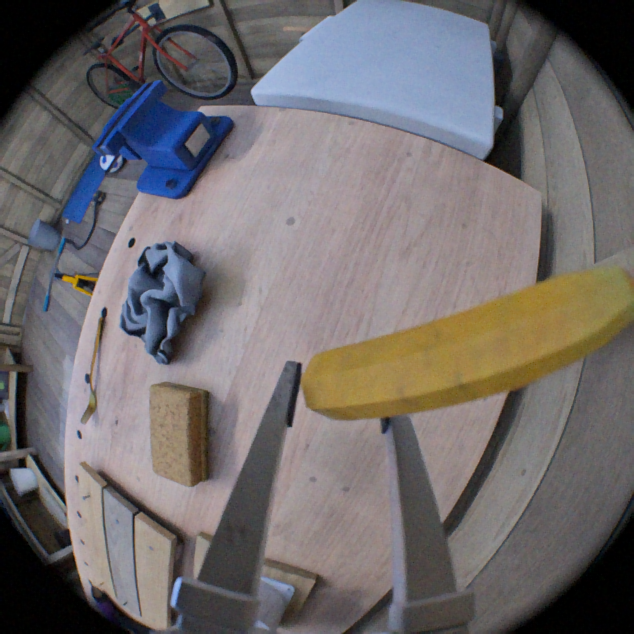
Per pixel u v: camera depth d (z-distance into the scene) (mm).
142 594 212
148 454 290
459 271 278
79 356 330
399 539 59
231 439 281
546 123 325
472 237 282
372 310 284
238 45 1156
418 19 448
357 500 253
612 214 162
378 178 307
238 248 315
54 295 1512
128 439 297
